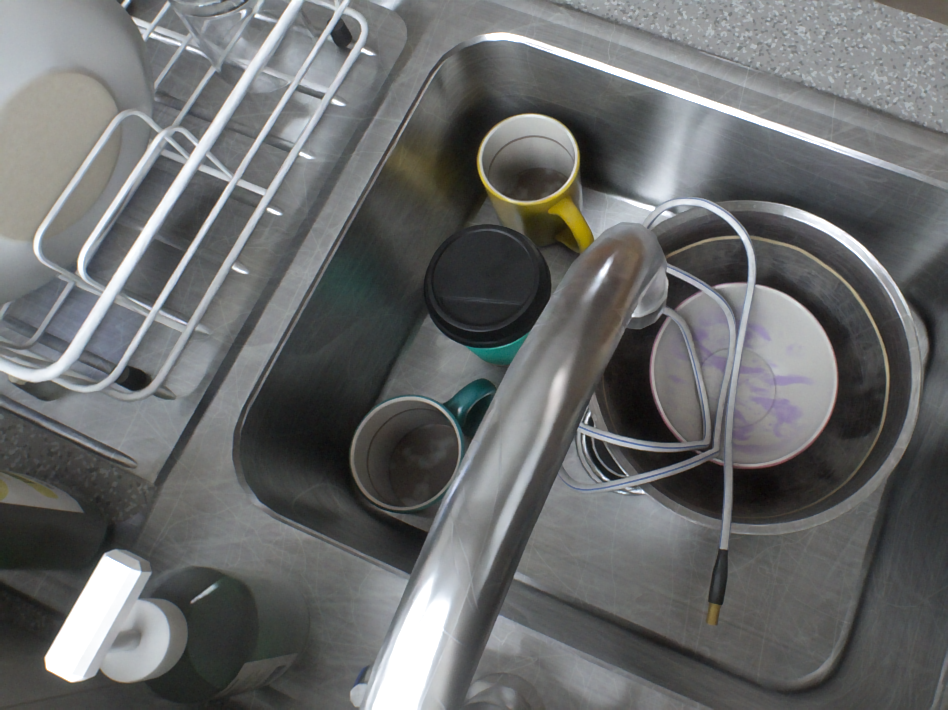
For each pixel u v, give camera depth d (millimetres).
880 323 626
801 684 610
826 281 660
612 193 753
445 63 608
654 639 620
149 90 514
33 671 419
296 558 482
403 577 479
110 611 311
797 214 626
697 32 613
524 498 189
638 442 563
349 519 592
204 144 455
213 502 494
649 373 629
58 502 451
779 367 678
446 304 583
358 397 656
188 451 505
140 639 344
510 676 455
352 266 581
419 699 177
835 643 621
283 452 564
